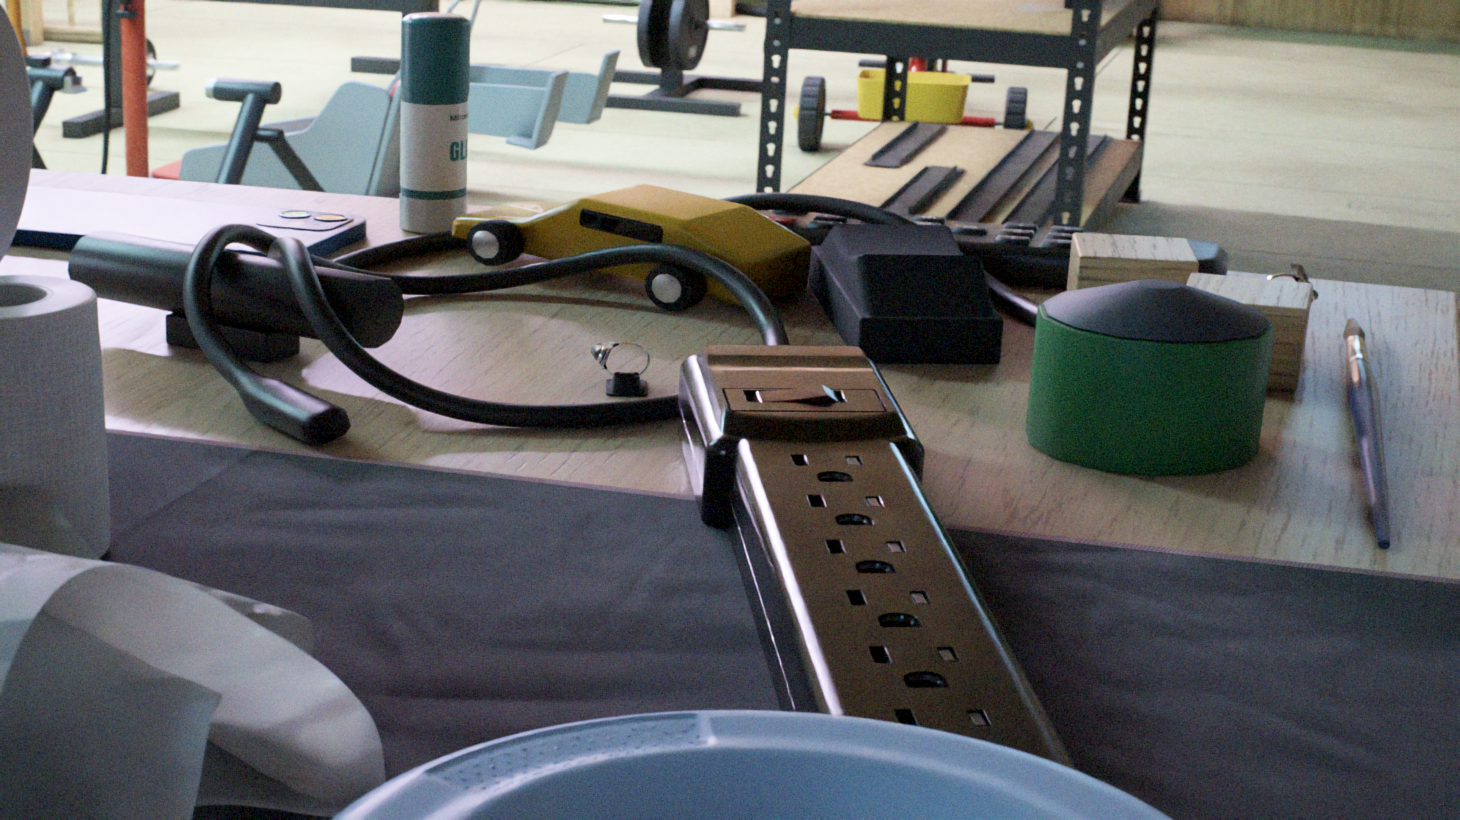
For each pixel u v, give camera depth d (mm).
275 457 644
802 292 847
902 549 525
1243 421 662
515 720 485
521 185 4211
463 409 677
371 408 694
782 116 3454
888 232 816
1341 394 744
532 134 3878
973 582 508
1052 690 509
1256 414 669
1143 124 4228
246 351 737
